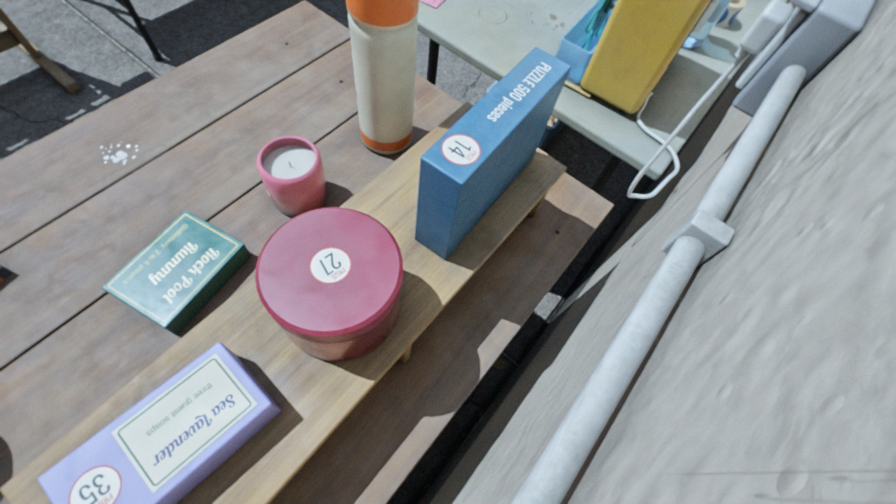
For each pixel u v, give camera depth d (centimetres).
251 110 67.7
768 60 42.1
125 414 33.8
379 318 35.2
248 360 40.5
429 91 73.9
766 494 11.1
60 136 61.6
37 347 48.3
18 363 47.4
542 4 89.3
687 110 78.8
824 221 18.6
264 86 70.3
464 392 51.1
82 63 165.7
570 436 22.3
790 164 28.3
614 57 69.2
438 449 116.1
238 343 41.1
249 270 55.3
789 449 11.5
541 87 41.8
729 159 33.8
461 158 36.5
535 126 45.9
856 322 12.6
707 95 51.0
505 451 49.2
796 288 16.9
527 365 101.5
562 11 89.0
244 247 53.9
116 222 56.4
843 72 32.2
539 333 135.4
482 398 123.6
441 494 76.6
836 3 36.5
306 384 40.1
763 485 11.4
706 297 25.2
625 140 73.5
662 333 27.9
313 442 37.9
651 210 92.0
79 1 181.4
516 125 39.1
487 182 42.4
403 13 46.8
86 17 178.4
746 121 58.6
